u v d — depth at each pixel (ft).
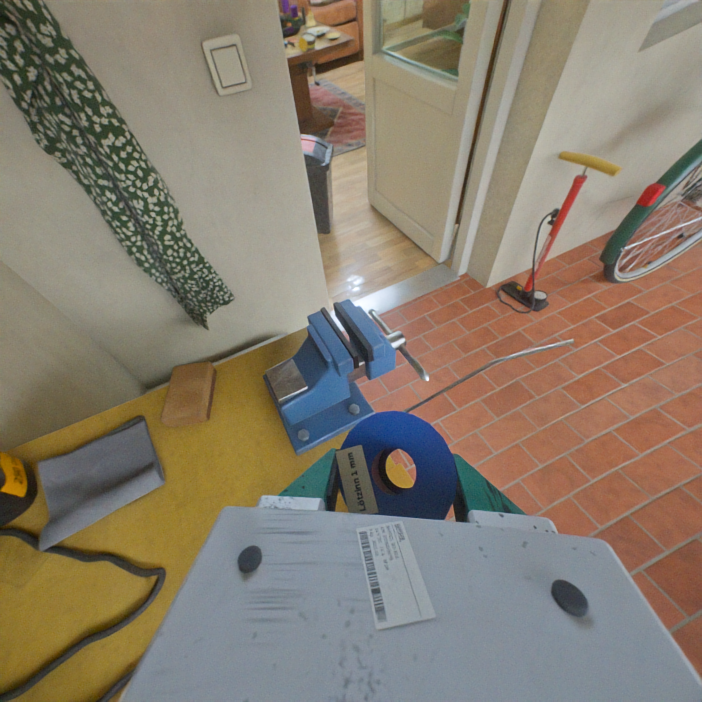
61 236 2.793
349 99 12.290
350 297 6.299
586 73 4.015
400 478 1.224
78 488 1.541
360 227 7.652
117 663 1.209
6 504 1.463
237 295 3.829
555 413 4.555
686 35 4.341
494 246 5.525
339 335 1.429
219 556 0.304
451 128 5.029
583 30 3.670
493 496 0.412
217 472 1.547
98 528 1.464
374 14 5.740
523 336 5.363
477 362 5.153
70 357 2.943
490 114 4.513
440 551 0.294
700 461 4.103
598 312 5.508
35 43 2.031
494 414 4.616
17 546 1.465
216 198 3.059
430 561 0.287
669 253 5.588
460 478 0.441
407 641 0.243
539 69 4.042
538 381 4.863
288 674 0.234
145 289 3.336
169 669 0.243
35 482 1.594
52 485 1.572
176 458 1.609
